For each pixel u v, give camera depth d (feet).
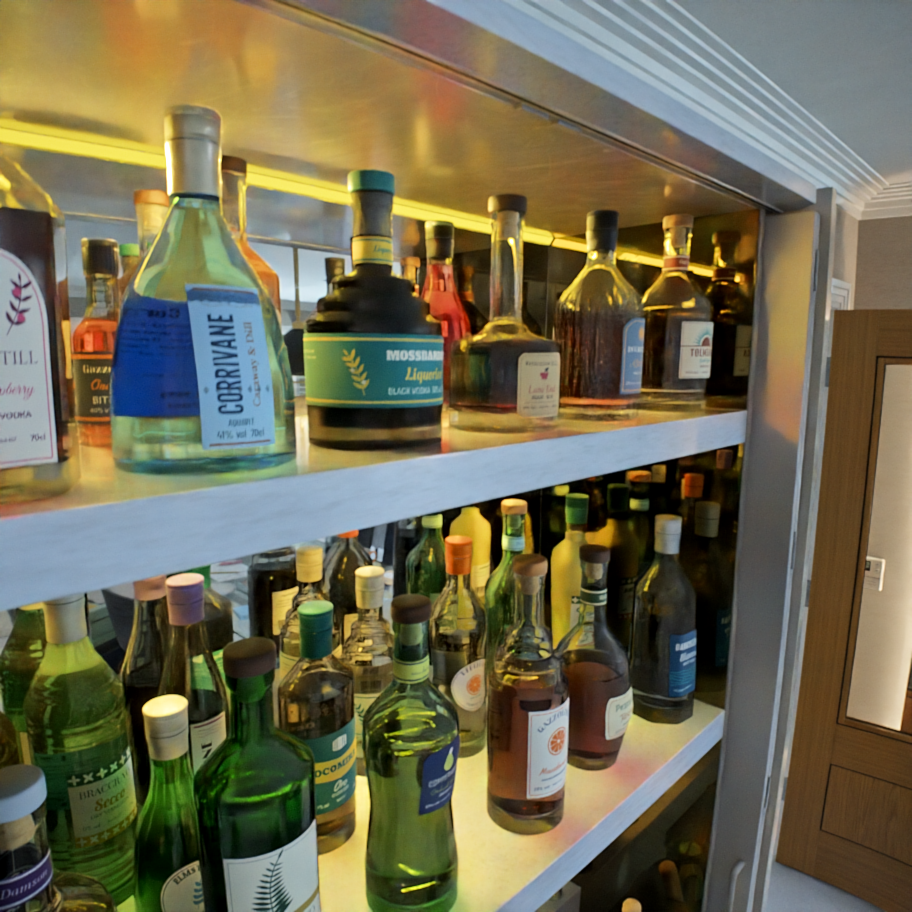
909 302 7.176
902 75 4.182
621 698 2.457
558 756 2.168
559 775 2.185
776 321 2.696
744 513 2.869
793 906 7.287
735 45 3.855
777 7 3.387
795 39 3.735
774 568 2.804
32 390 0.992
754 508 2.837
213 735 2.051
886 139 5.428
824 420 7.265
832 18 3.486
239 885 1.410
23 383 0.981
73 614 1.765
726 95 4.411
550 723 2.126
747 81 4.279
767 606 2.841
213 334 1.206
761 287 2.723
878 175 6.513
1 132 1.668
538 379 1.878
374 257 1.594
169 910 1.663
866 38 3.702
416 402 1.562
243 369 1.233
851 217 7.239
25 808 1.116
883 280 7.337
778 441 2.739
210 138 1.261
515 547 2.946
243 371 1.233
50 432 1.018
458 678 2.557
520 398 1.867
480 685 2.612
